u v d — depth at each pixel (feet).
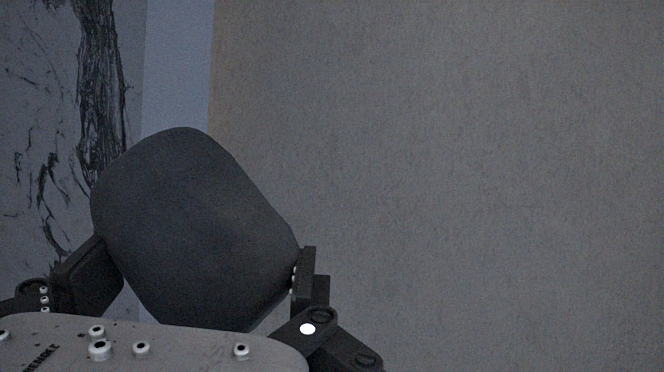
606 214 1.372
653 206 1.323
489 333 1.514
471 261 1.523
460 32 1.496
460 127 1.513
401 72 1.571
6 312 0.454
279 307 1.785
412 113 1.566
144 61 1.277
